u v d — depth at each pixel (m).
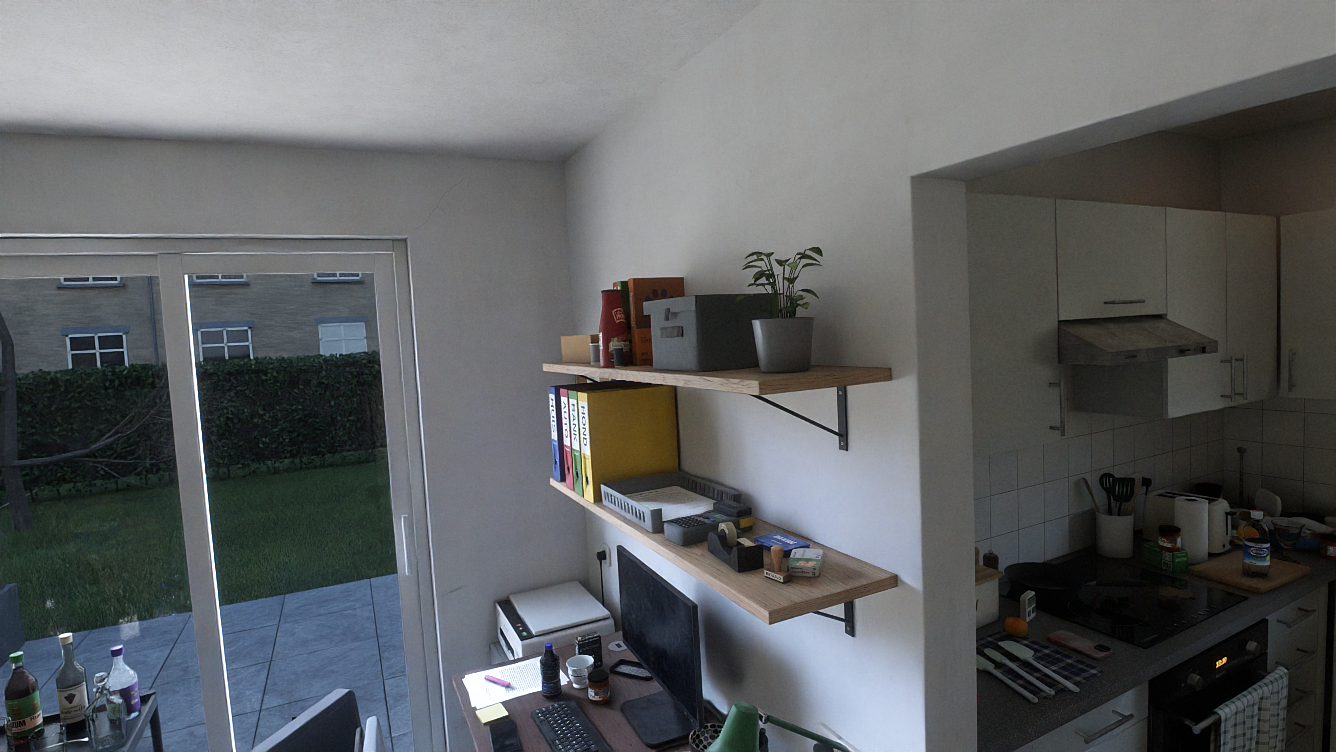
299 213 2.396
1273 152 2.793
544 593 2.736
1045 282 1.907
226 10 1.395
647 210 2.128
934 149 1.110
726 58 1.654
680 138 1.898
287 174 2.375
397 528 2.663
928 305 1.188
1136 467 2.717
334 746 1.939
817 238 1.396
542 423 2.824
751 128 1.580
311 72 1.746
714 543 1.409
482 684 2.123
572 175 2.749
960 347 1.227
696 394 1.924
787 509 1.563
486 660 2.745
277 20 1.454
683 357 1.432
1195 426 2.921
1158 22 0.792
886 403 1.253
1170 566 2.281
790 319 1.219
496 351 2.729
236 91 1.839
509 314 2.749
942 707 1.237
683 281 1.830
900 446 1.229
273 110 2.006
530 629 2.429
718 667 1.924
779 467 1.580
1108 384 2.396
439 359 2.630
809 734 1.228
